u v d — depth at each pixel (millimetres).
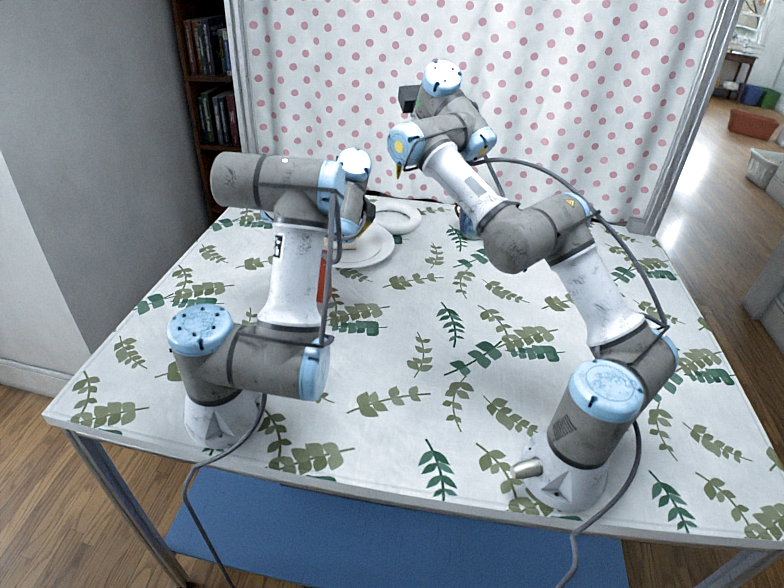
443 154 634
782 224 3316
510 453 693
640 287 1061
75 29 1239
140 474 1521
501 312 968
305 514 1218
